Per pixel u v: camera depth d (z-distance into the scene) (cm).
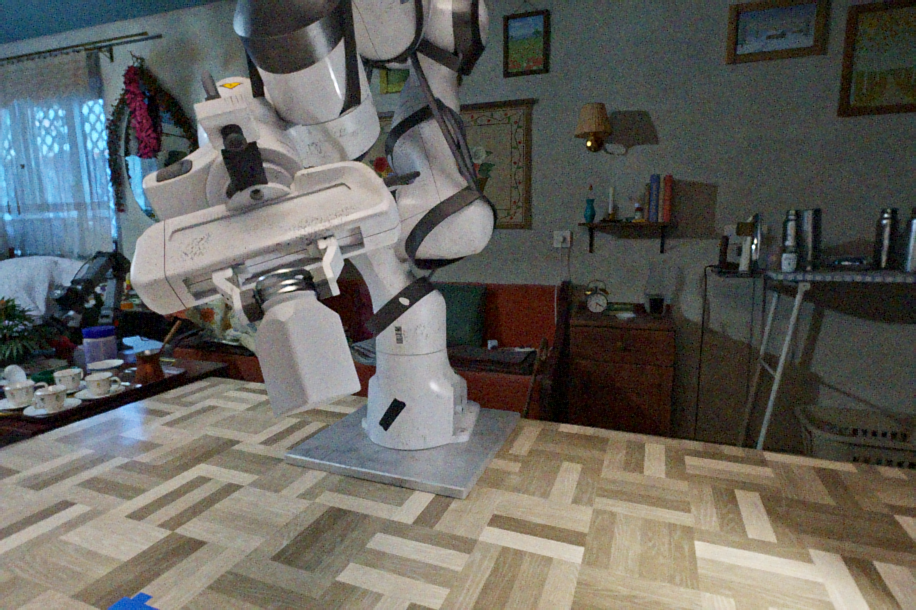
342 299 286.9
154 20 319.5
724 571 49.9
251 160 39.8
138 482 68.7
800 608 45.0
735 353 237.8
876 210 211.9
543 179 255.0
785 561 51.3
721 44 221.3
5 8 304.4
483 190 264.8
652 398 214.3
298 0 41.1
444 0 75.7
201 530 57.6
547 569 50.5
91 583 49.1
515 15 246.2
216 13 304.1
